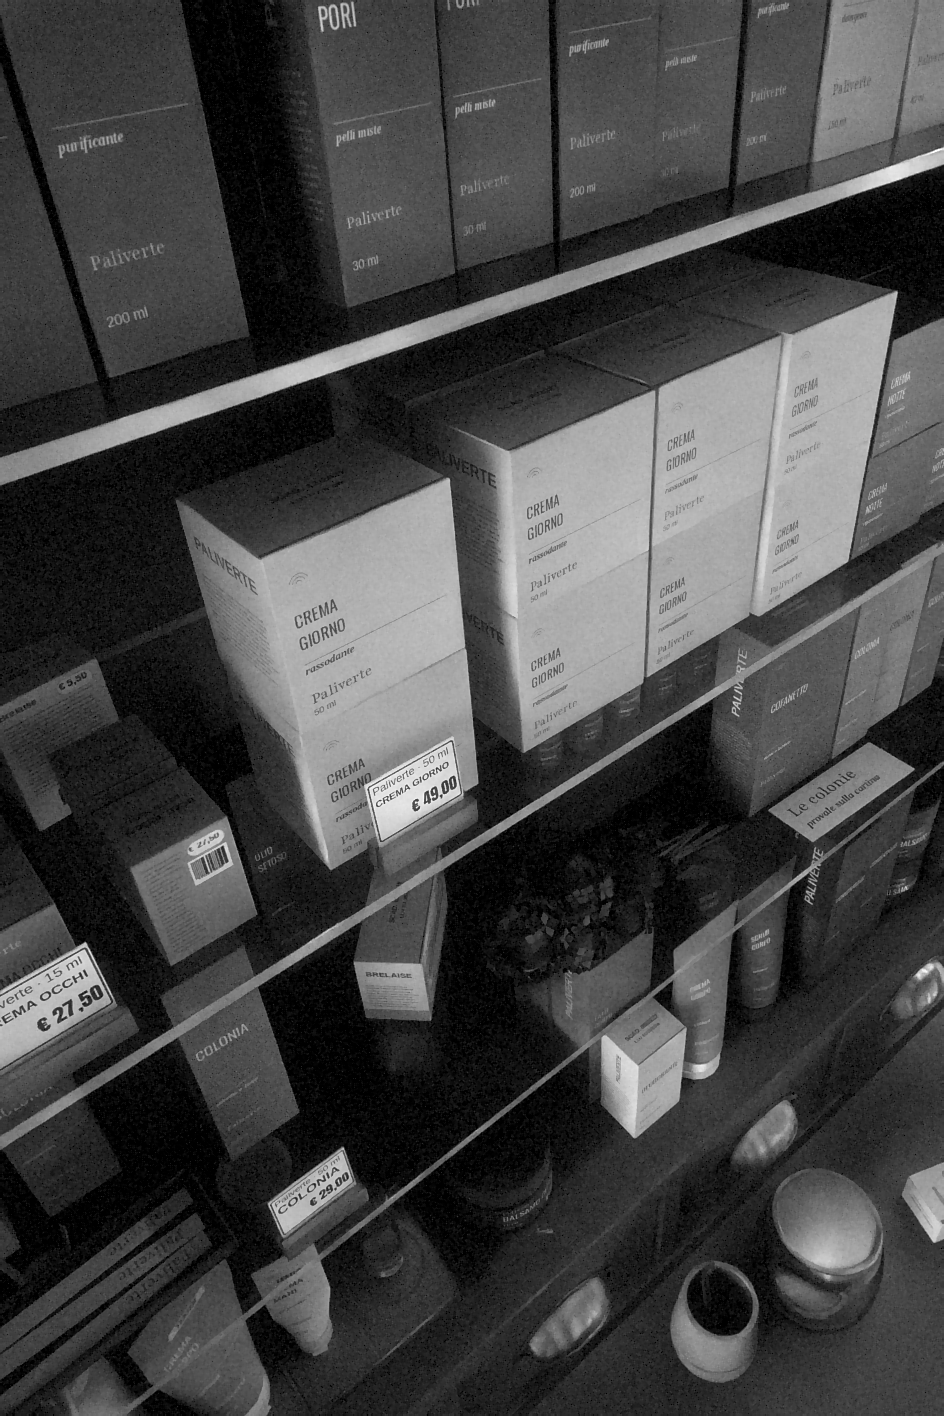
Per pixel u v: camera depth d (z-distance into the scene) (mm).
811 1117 1105
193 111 298
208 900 447
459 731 499
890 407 609
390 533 415
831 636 777
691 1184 959
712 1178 993
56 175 284
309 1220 597
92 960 405
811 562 636
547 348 530
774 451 560
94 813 438
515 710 530
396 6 318
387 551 418
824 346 540
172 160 300
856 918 985
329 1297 768
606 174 400
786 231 874
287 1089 643
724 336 524
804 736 830
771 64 430
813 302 554
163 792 445
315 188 338
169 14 282
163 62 287
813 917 952
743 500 566
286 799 497
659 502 520
